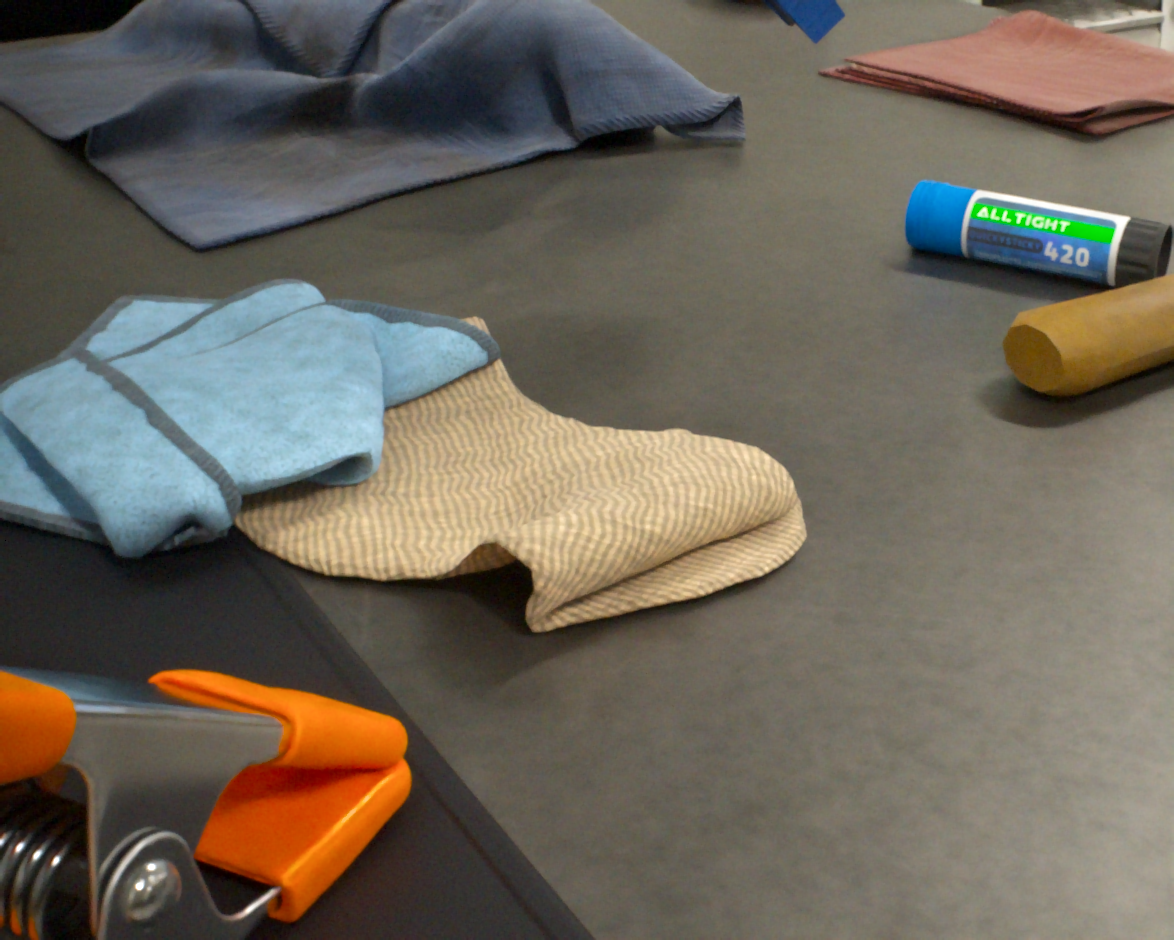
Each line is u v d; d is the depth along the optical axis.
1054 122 0.762
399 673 0.328
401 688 0.324
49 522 0.364
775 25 0.934
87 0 3.748
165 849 0.225
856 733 0.319
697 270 0.553
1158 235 0.543
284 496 0.385
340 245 0.557
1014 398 0.471
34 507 0.370
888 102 0.783
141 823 0.222
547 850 0.283
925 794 0.303
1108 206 0.649
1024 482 0.422
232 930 0.245
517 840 0.285
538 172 0.646
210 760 0.234
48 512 0.369
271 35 0.750
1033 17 0.919
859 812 0.297
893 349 0.499
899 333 0.512
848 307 0.530
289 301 0.468
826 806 0.298
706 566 0.368
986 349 0.504
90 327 0.474
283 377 0.402
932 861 0.286
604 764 0.306
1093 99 0.791
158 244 0.548
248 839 0.263
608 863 0.281
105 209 0.578
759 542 0.380
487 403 0.439
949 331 0.516
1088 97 0.794
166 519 0.349
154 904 0.221
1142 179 0.687
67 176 0.611
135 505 0.347
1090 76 0.836
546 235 0.578
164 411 0.372
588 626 0.348
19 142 0.648
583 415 0.444
